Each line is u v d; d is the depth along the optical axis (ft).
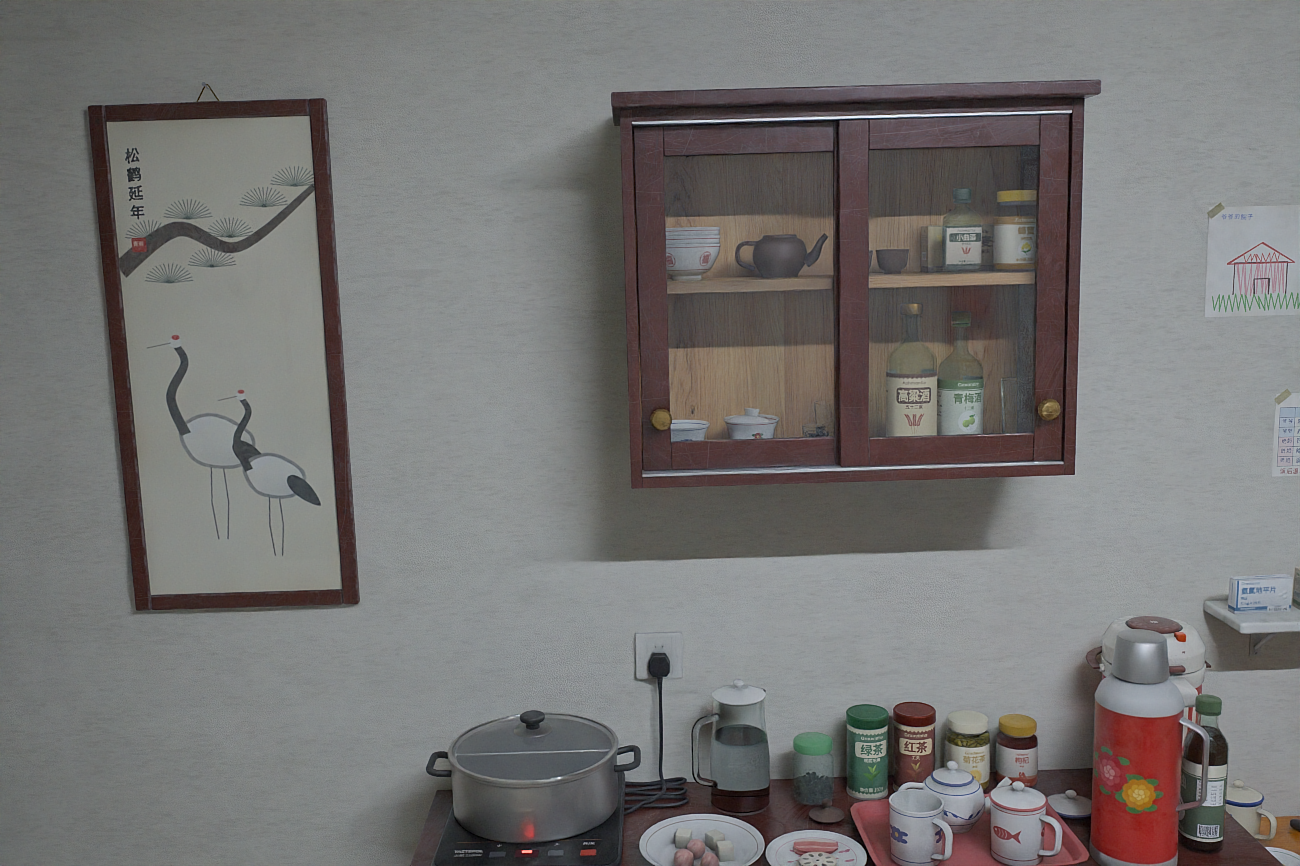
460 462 6.990
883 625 7.176
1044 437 6.195
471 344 6.885
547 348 6.894
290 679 7.180
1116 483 7.061
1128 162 6.775
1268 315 6.920
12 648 7.128
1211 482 7.068
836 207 6.062
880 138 5.953
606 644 7.172
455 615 7.132
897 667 7.218
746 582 7.124
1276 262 6.868
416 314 6.855
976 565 7.127
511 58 6.644
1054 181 5.995
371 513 7.030
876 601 7.153
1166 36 6.671
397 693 7.202
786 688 7.229
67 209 6.738
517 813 6.128
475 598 7.117
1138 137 6.754
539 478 7.011
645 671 7.169
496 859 6.009
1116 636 6.080
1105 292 6.887
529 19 6.613
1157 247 6.851
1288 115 6.746
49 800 7.279
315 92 6.658
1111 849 6.068
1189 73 6.704
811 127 6.001
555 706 7.227
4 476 6.967
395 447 6.971
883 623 7.174
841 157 5.964
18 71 6.619
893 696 7.246
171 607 7.039
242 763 7.258
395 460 6.983
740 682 6.820
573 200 6.768
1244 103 6.733
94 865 7.348
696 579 7.117
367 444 6.967
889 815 6.238
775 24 6.634
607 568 7.100
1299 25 6.671
